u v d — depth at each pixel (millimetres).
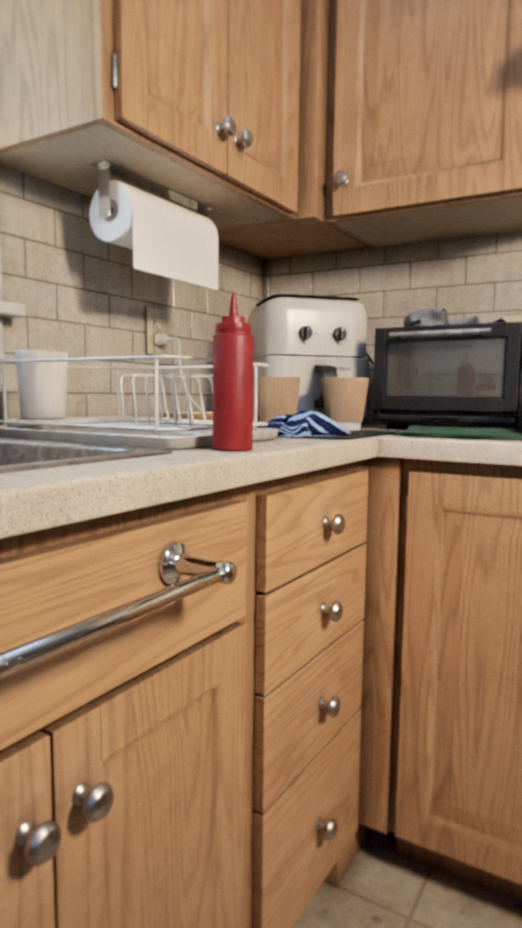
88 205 1361
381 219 1513
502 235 1622
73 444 875
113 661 622
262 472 815
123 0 969
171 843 727
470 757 1154
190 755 748
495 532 1098
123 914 667
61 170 1205
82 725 591
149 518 683
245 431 833
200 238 1344
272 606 896
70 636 470
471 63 1321
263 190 1352
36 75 1038
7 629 512
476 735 1145
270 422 1240
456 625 1147
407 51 1387
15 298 1219
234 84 1234
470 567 1123
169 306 1615
